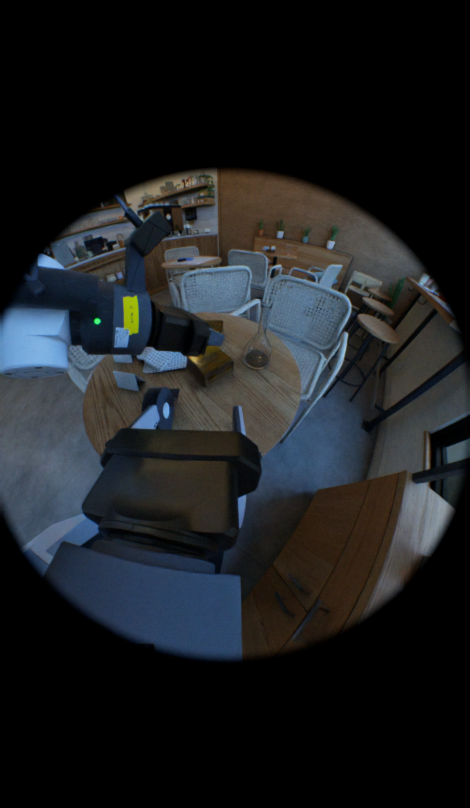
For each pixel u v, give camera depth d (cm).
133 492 6.9
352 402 124.6
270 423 30.5
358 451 101.2
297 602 33.1
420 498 28.4
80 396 126.8
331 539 44.0
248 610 45.9
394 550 23.2
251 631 34.6
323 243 171.5
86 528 19.9
